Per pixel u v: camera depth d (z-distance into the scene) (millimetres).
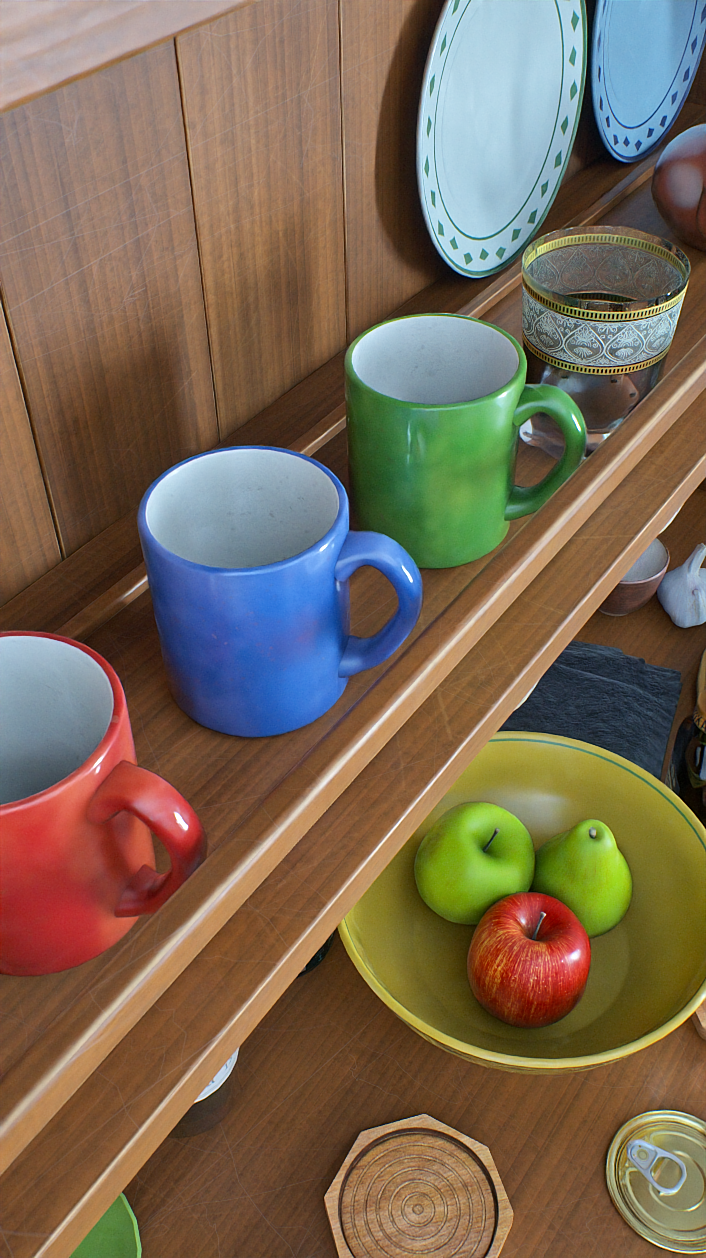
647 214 866
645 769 930
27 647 429
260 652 476
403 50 677
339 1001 825
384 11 649
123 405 597
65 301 539
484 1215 715
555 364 618
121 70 515
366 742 425
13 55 198
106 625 568
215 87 566
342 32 627
